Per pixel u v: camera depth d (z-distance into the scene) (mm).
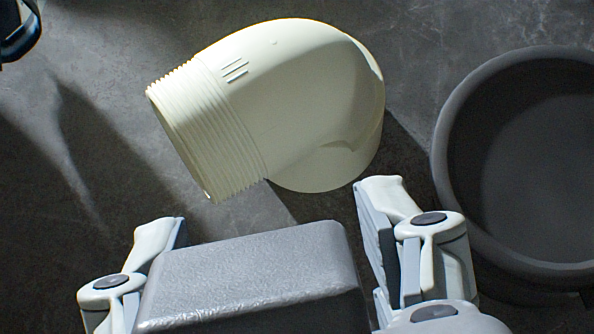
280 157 458
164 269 168
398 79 549
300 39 459
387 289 253
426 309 193
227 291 153
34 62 557
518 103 462
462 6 560
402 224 246
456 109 459
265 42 454
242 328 146
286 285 150
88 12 565
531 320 511
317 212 529
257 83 445
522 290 473
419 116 543
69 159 541
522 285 445
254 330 146
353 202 530
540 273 437
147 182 536
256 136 446
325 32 470
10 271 524
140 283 243
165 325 146
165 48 557
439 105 544
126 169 538
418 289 207
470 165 454
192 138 441
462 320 181
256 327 146
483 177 452
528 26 556
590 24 555
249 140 448
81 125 546
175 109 445
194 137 443
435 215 245
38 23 435
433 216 245
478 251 441
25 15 501
